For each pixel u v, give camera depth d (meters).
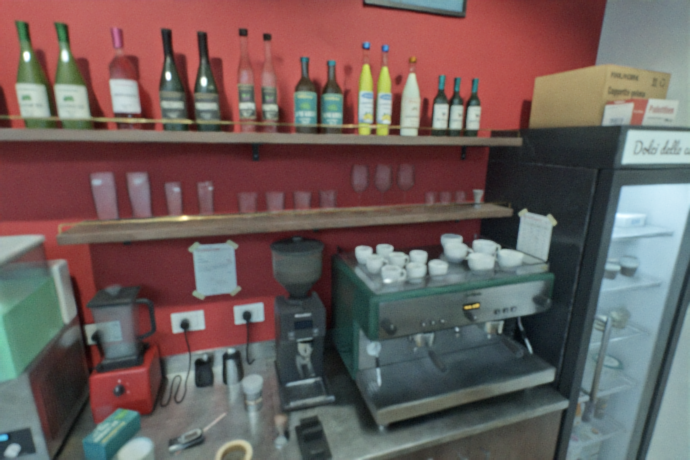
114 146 1.190
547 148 1.342
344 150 1.442
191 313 1.396
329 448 1.070
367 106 1.298
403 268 1.308
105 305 1.116
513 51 1.574
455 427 1.169
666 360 1.464
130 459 0.988
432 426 1.172
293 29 1.275
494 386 1.219
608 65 1.248
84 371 1.244
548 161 1.342
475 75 1.544
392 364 1.315
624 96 1.317
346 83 1.380
